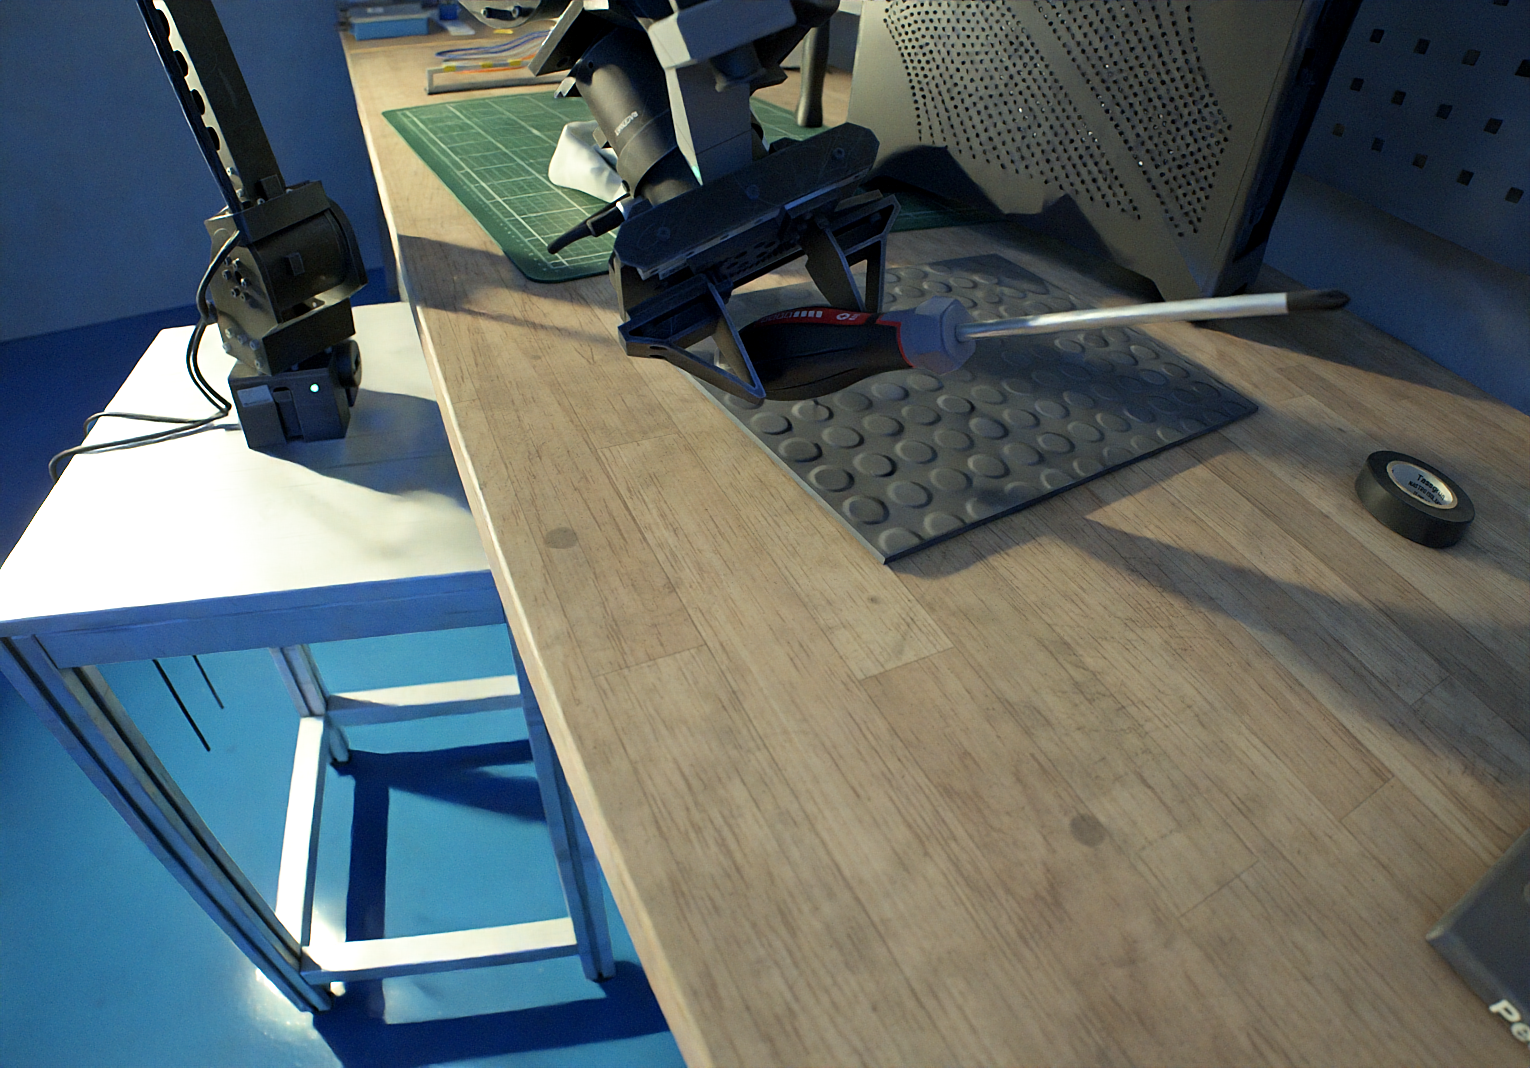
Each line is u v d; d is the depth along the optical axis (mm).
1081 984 213
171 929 996
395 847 1149
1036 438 417
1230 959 219
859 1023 203
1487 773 276
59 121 1931
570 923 962
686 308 339
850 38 1269
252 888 783
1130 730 284
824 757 267
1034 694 294
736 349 334
